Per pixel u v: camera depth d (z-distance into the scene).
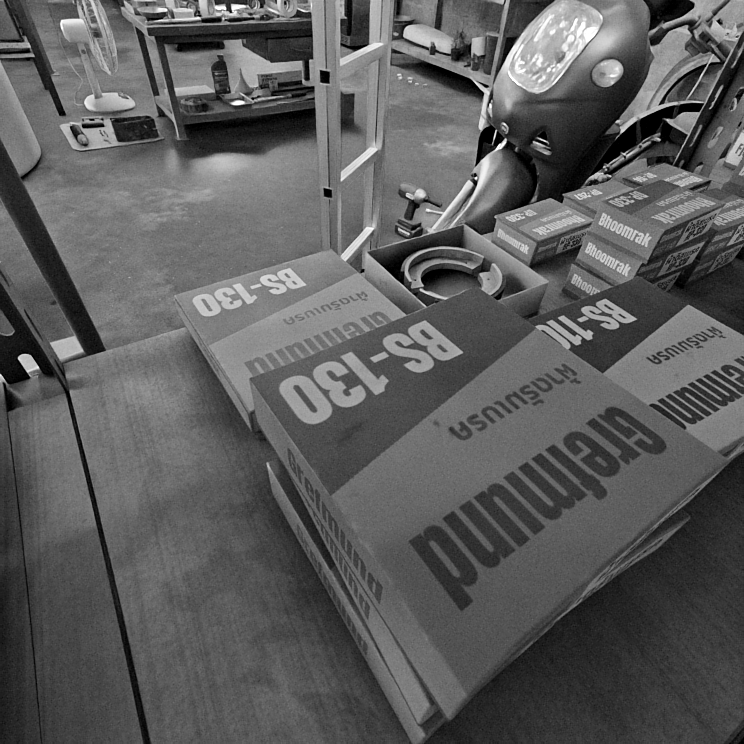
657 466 0.209
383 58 1.376
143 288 1.804
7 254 1.923
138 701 0.247
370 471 0.201
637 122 1.875
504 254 0.502
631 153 1.957
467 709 0.243
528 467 0.206
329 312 0.407
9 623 0.264
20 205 0.487
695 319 0.354
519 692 0.250
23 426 0.358
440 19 4.448
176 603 0.273
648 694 0.253
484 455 0.209
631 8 1.233
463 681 0.148
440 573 0.171
